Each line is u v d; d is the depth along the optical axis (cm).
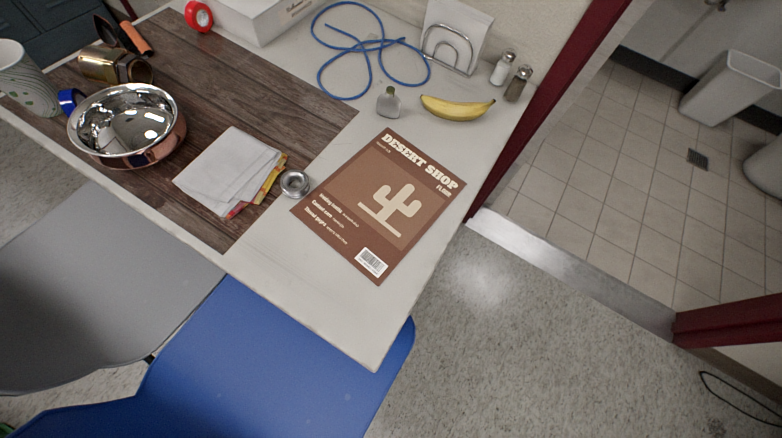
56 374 55.4
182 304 72.2
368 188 59.6
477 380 115.2
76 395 99.8
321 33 78.4
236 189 54.0
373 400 67.7
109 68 57.3
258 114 64.7
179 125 56.0
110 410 54.8
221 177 54.7
